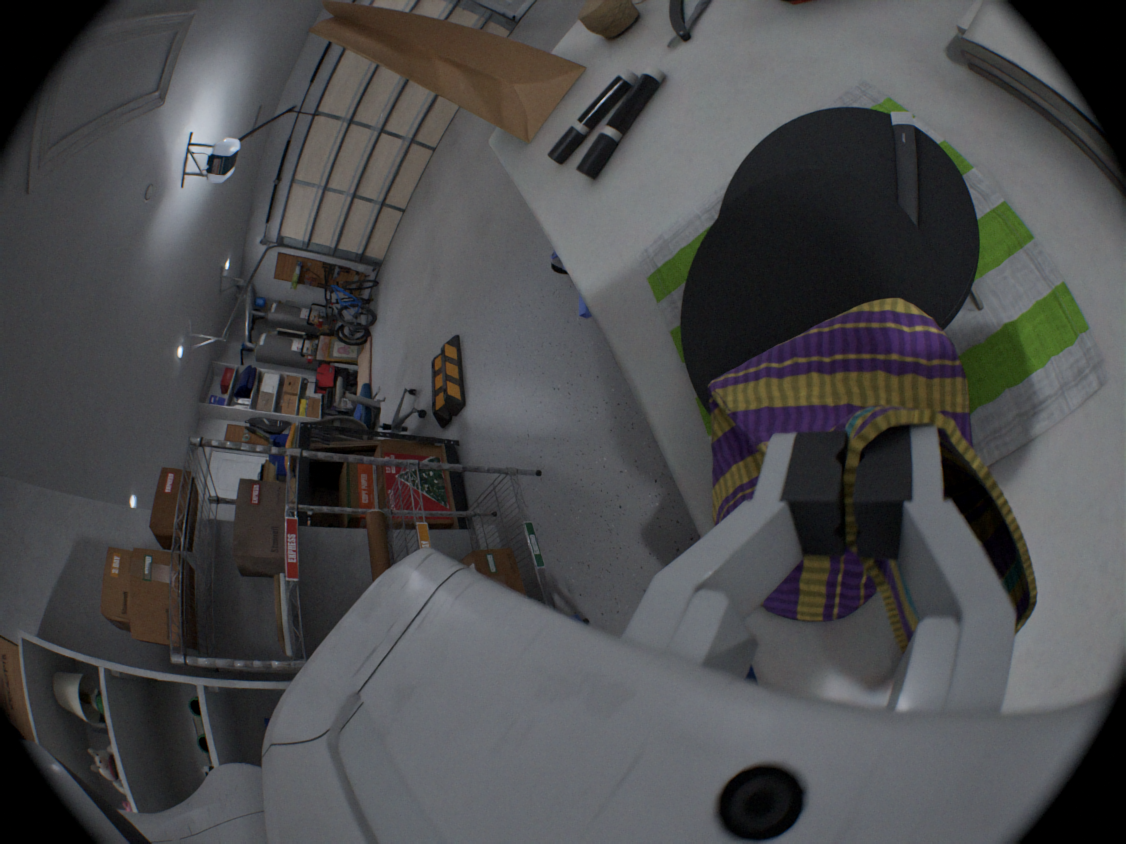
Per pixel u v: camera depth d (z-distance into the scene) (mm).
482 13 3071
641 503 1142
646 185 255
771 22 148
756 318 166
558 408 1522
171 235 2001
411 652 63
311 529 1272
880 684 101
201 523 898
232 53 1236
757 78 170
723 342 185
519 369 1793
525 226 1955
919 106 86
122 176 865
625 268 266
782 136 144
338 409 5455
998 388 81
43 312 543
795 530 55
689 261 219
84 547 549
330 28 213
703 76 209
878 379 107
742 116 185
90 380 1213
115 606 434
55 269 552
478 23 3211
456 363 2340
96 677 344
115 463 1690
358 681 64
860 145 108
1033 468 64
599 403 1341
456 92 346
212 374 4703
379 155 4590
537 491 1568
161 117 929
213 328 4352
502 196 2291
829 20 108
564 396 1501
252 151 3216
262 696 777
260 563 862
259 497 929
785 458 58
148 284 1857
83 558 528
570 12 2100
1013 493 72
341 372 5878
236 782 140
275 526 914
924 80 75
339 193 4843
